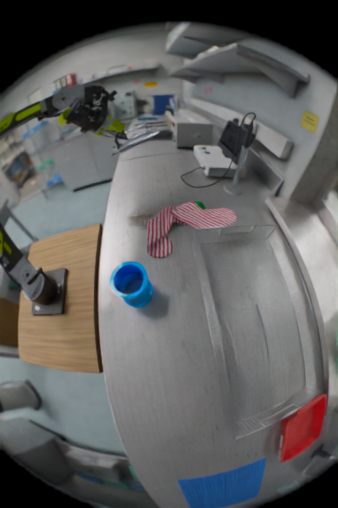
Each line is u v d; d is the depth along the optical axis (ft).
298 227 1.365
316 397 0.623
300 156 1.083
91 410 2.770
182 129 1.886
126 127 4.077
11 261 0.673
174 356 1.004
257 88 0.933
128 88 3.300
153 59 1.706
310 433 0.481
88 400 2.909
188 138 2.060
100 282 1.226
